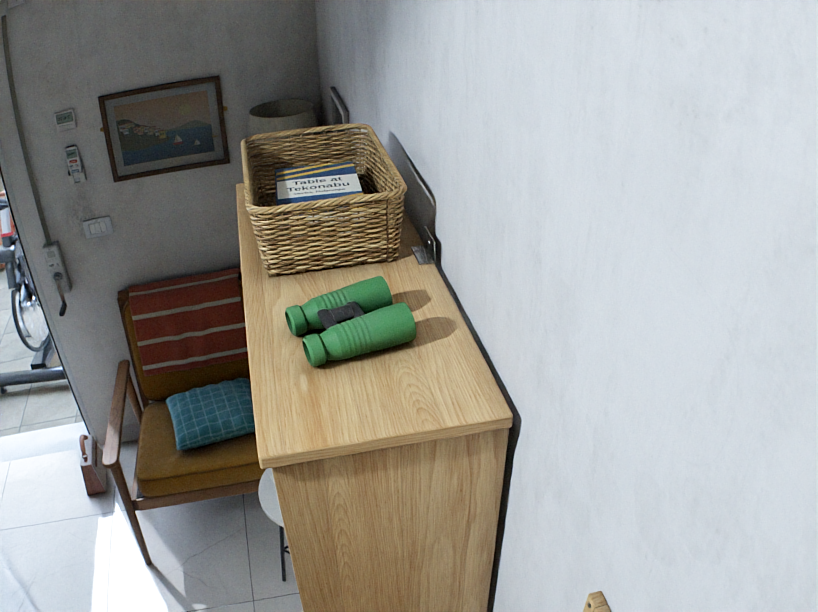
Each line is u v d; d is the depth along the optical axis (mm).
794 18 277
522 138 696
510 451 940
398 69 1180
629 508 611
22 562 2806
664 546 555
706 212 418
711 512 477
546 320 733
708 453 471
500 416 858
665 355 507
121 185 2522
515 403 885
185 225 2712
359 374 917
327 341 906
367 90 1518
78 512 3022
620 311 566
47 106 2214
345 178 1198
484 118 796
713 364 446
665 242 476
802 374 357
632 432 583
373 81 1429
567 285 662
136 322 2730
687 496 508
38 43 2028
